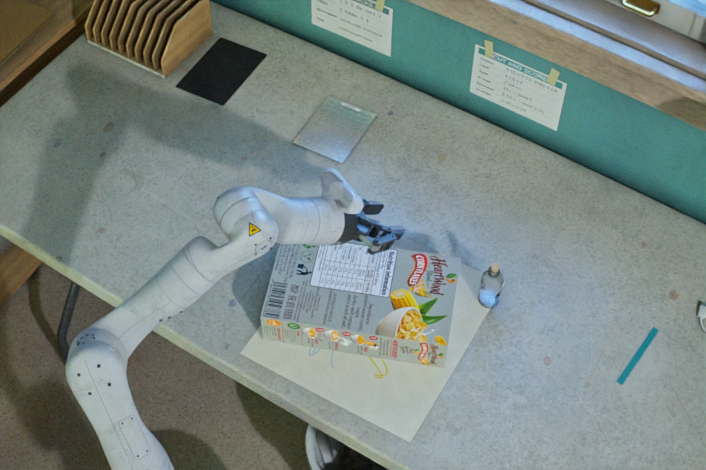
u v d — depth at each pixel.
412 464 1.628
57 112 2.109
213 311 1.807
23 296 2.713
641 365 1.740
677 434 1.655
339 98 2.134
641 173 1.972
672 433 1.657
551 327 1.789
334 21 2.176
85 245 1.894
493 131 2.079
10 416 2.486
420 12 2.017
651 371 1.732
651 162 1.936
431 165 2.021
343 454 2.352
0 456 2.416
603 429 1.664
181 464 2.418
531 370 1.736
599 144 1.985
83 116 2.102
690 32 1.765
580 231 1.922
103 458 2.423
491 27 1.918
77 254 1.881
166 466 1.554
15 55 2.222
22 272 2.591
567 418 1.678
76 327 2.655
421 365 1.741
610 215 1.947
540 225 1.930
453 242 1.904
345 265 1.781
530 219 1.939
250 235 1.432
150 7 2.174
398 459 1.633
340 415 1.682
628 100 1.865
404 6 2.030
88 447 2.440
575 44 1.793
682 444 1.643
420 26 2.044
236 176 2.000
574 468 1.620
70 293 2.402
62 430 2.467
